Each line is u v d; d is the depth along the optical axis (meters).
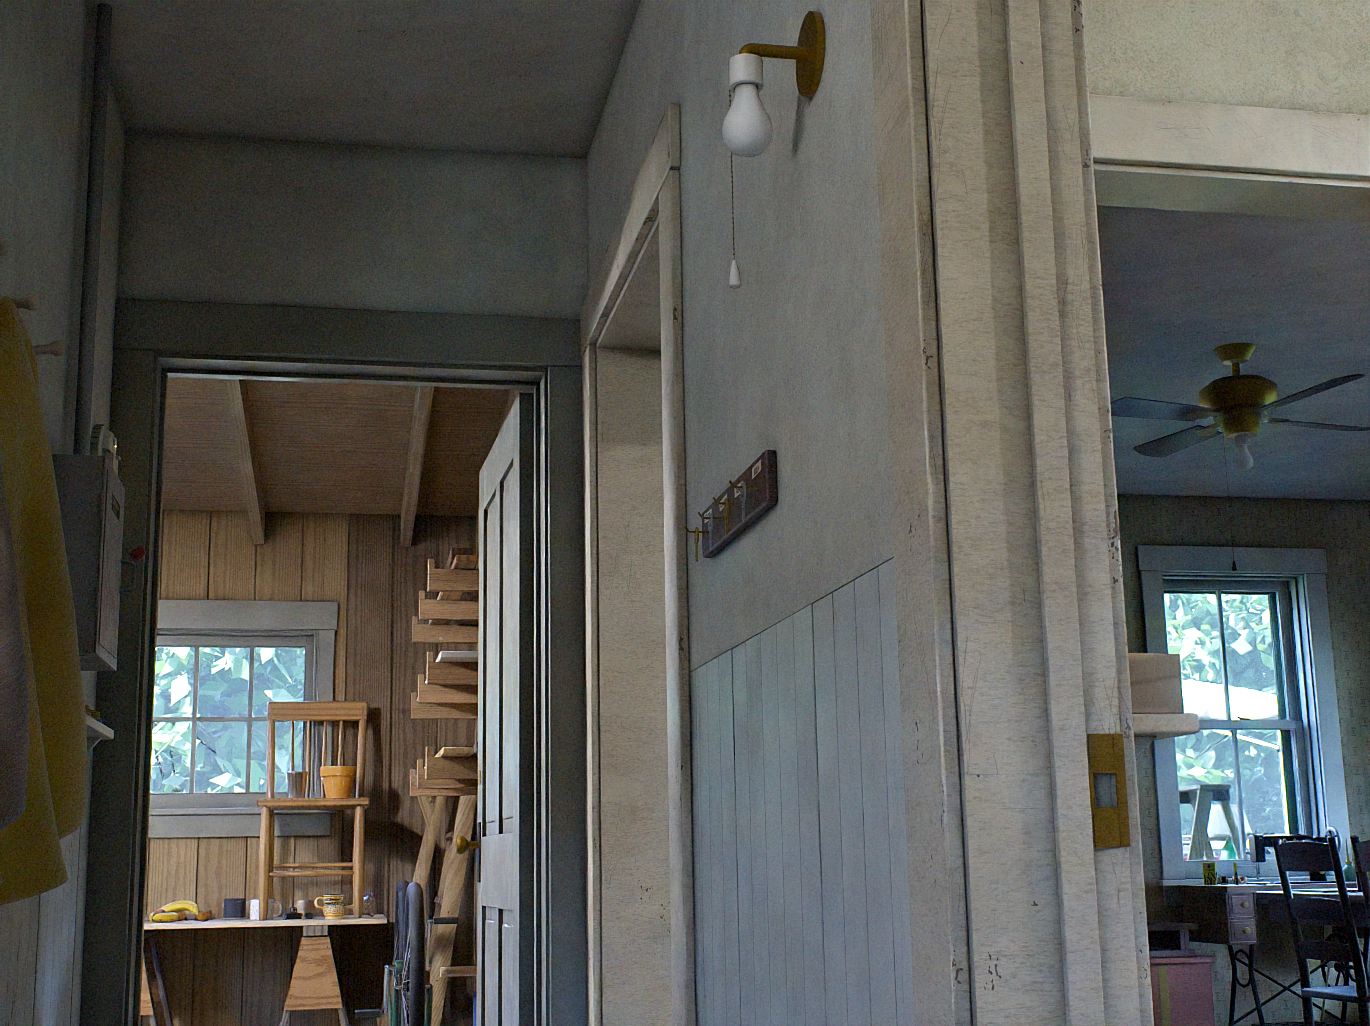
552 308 3.916
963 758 1.481
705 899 2.525
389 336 3.805
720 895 2.424
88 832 3.470
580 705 3.729
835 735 1.874
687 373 2.740
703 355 2.617
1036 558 1.530
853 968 1.789
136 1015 3.517
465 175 3.938
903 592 1.594
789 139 2.122
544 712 3.739
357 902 6.369
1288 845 5.614
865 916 1.752
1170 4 2.934
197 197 3.802
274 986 6.754
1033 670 1.509
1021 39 1.621
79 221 3.198
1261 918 7.587
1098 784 1.510
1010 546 1.528
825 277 1.947
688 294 2.745
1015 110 1.605
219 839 6.822
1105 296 5.067
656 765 3.612
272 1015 6.731
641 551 3.698
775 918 2.114
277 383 5.723
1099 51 2.887
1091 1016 1.445
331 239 3.844
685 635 2.681
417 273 3.868
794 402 2.072
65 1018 3.234
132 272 3.739
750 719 2.268
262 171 3.843
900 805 1.647
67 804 2.179
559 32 3.394
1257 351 5.655
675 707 2.689
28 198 2.697
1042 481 1.534
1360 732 7.865
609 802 3.576
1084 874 1.469
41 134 2.796
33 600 2.199
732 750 2.366
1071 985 1.447
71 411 3.151
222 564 7.038
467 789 6.113
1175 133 2.861
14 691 1.788
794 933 2.023
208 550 7.038
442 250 3.891
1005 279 1.580
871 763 1.741
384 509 7.148
